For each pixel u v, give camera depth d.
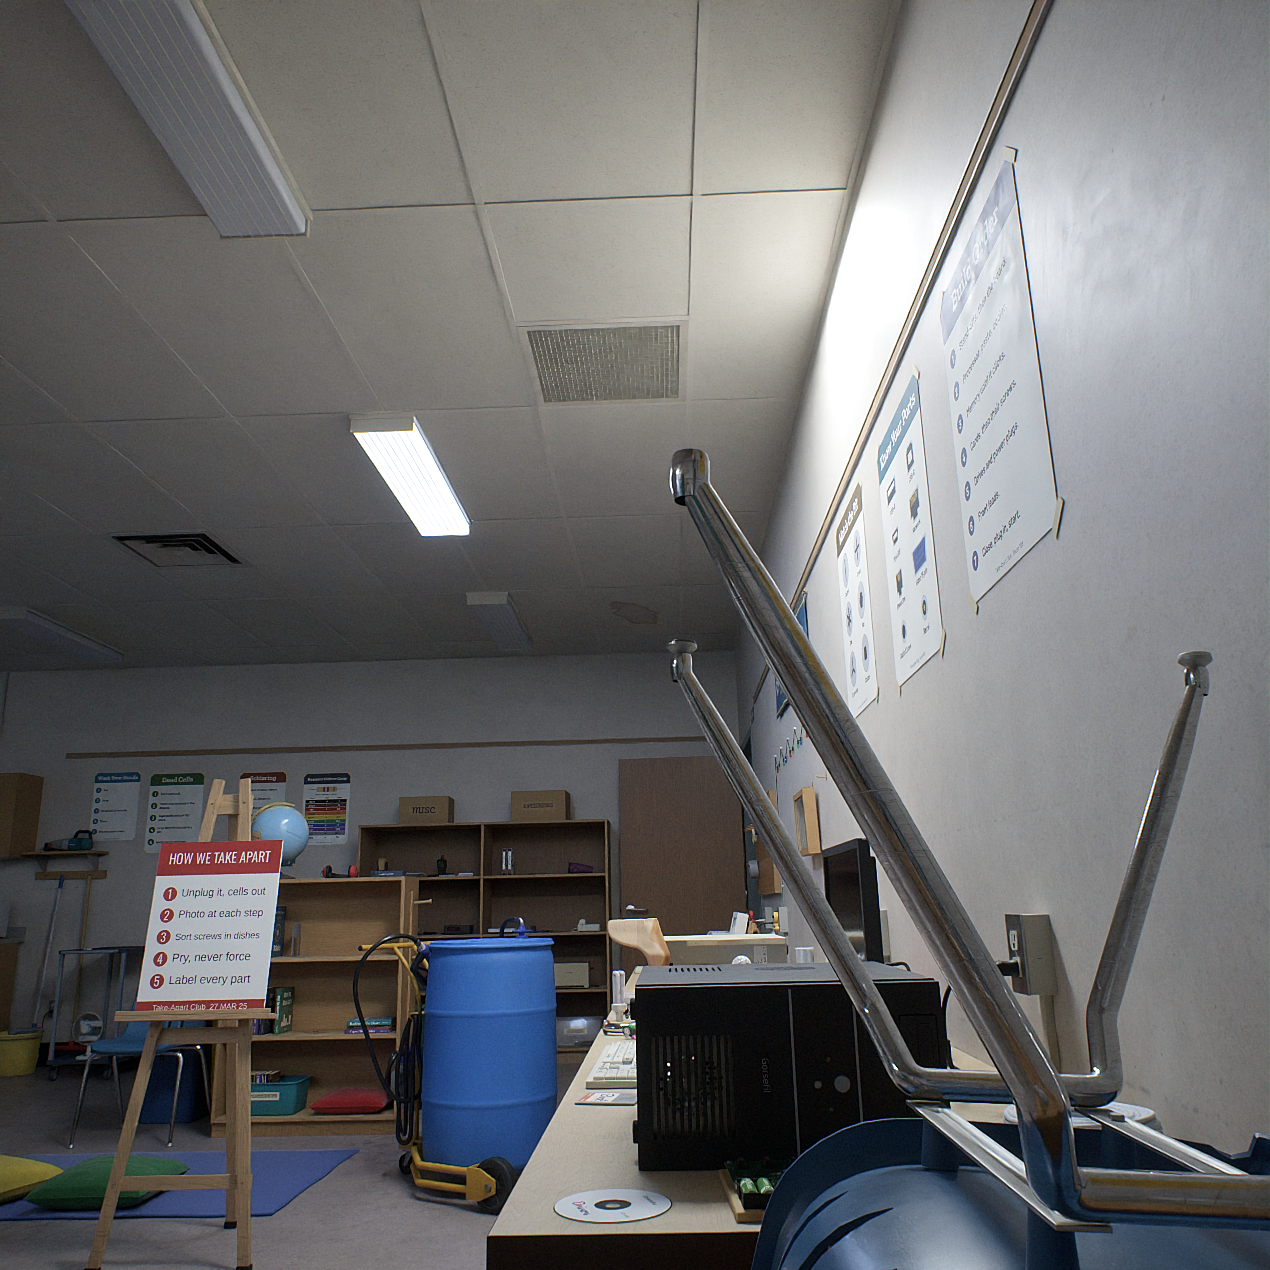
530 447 4.467
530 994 3.989
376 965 5.395
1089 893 1.406
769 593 0.530
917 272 2.215
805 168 2.804
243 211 2.800
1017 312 1.611
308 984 5.382
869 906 1.778
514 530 5.443
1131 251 1.227
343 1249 3.276
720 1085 1.201
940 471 2.082
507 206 2.919
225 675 8.209
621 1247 0.958
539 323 3.508
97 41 2.246
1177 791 0.941
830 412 3.367
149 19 2.194
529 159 2.746
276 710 8.124
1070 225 1.403
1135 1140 0.726
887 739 2.653
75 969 7.678
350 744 8.038
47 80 2.447
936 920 0.495
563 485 4.875
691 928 7.329
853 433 2.986
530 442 4.419
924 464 2.198
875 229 2.615
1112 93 1.265
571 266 3.203
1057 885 1.521
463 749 8.000
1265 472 0.970
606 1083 1.722
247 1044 3.312
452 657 8.163
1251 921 1.016
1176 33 1.108
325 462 4.561
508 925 7.644
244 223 2.848
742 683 7.452
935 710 2.175
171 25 2.210
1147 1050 1.247
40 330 3.486
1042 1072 0.480
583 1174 1.175
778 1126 1.188
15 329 3.478
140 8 2.167
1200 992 1.118
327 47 2.373
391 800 7.919
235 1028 3.349
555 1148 1.305
